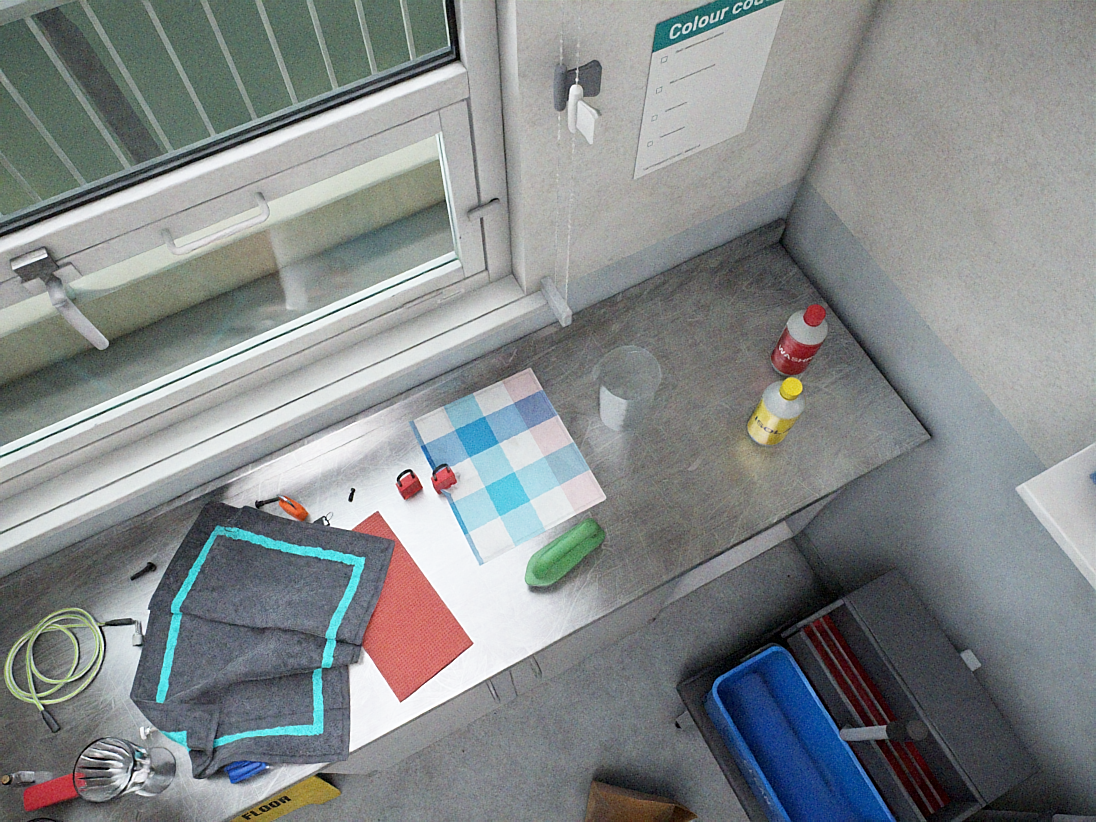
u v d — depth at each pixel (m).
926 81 1.228
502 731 2.198
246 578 1.460
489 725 2.205
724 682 1.942
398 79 1.022
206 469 1.441
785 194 1.627
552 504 1.518
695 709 2.062
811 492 1.524
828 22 1.225
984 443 1.462
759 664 1.995
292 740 1.340
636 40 1.061
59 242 0.956
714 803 2.123
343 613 1.420
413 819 2.114
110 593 1.460
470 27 0.982
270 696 1.378
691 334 1.663
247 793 1.326
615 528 1.499
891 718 2.003
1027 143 1.117
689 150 1.329
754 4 1.110
